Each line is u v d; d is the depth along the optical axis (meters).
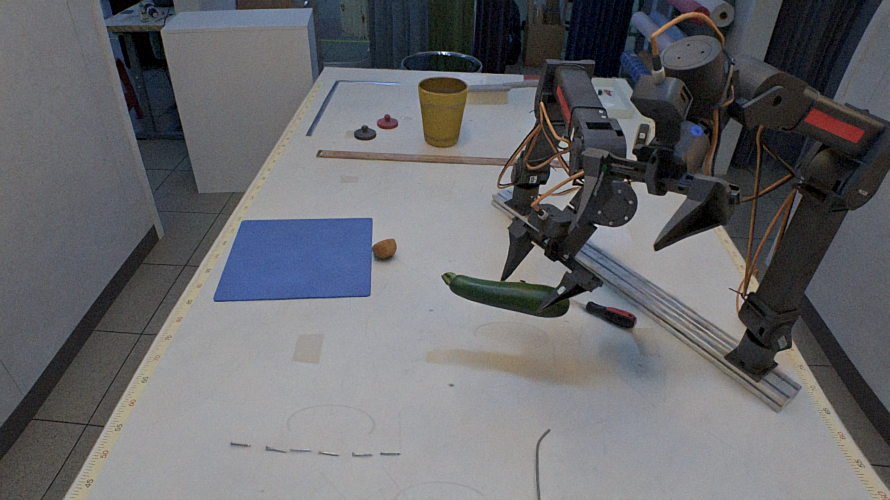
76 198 2.039
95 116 2.124
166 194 3.024
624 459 0.839
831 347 2.134
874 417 1.888
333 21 5.971
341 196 1.436
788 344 0.883
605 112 0.848
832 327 2.142
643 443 0.863
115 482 0.779
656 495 0.791
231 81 2.705
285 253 1.226
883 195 1.899
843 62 3.036
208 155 2.919
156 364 0.963
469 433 0.870
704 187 0.519
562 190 1.491
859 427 1.885
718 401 0.931
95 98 2.117
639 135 1.675
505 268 0.866
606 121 0.818
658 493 0.794
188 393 0.917
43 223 1.860
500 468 0.823
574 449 0.852
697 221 0.556
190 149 2.887
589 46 4.535
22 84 1.719
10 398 1.729
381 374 0.961
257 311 1.081
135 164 2.440
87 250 2.125
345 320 1.066
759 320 0.871
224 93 2.736
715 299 1.145
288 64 2.689
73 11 1.936
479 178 1.533
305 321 1.062
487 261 1.229
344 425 0.876
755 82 0.577
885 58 1.922
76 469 1.682
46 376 1.892
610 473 0.820
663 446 0.859
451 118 1.615
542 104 0.973
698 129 0.577
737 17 3.003
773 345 0.870
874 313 1.916
